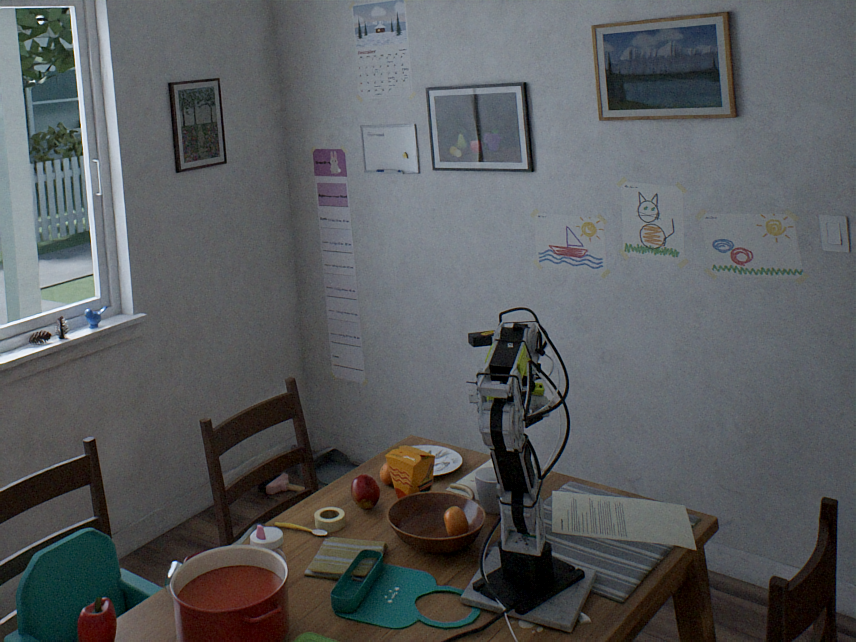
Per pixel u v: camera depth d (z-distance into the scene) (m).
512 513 2.121
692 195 3.553
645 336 3.709
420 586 2.179
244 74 4.662
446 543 2.257
